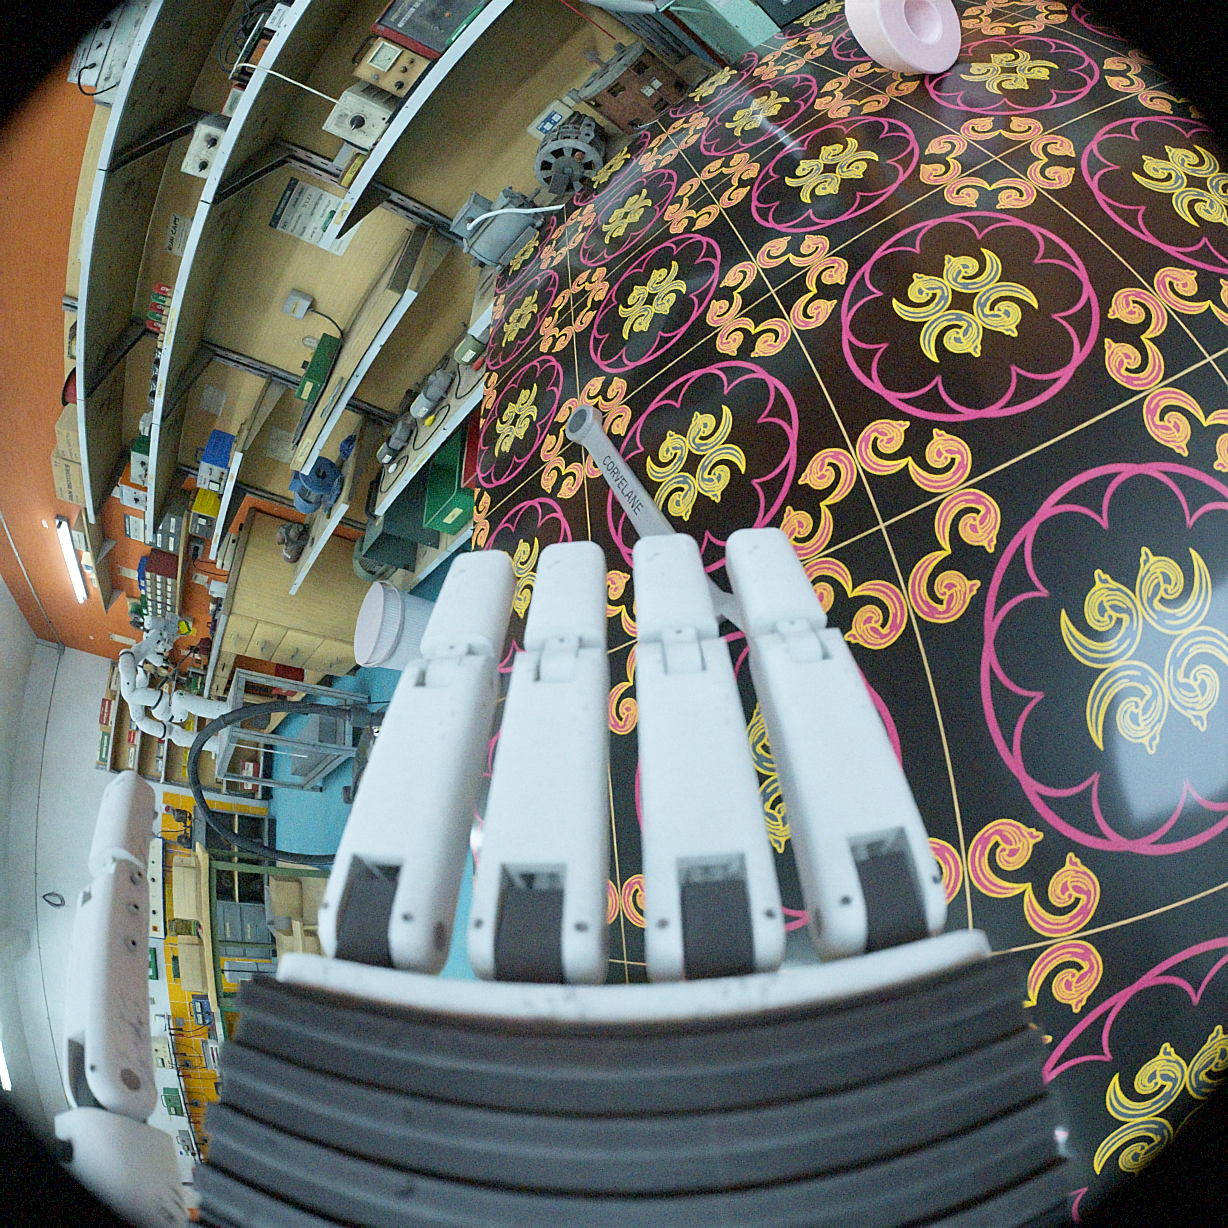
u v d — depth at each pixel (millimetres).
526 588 288
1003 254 123
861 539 154
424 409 1460
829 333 177
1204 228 58
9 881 2279
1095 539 98
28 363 1081
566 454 291
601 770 69
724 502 200
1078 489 103
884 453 153
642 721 74
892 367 154
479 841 267
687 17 547
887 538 147
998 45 107
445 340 1578
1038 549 111
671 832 58
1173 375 78
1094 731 90
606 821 69
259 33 395
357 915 53
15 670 2784
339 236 882
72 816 3104
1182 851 63
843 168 182
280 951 2139
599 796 65
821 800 59
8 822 2490
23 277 775
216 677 2817
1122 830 77
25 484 1633
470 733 78
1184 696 73
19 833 2568
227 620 2062
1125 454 92
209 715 2112
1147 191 72
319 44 560
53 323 1004
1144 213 76
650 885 54
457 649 94
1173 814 68
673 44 734
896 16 111
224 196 717
